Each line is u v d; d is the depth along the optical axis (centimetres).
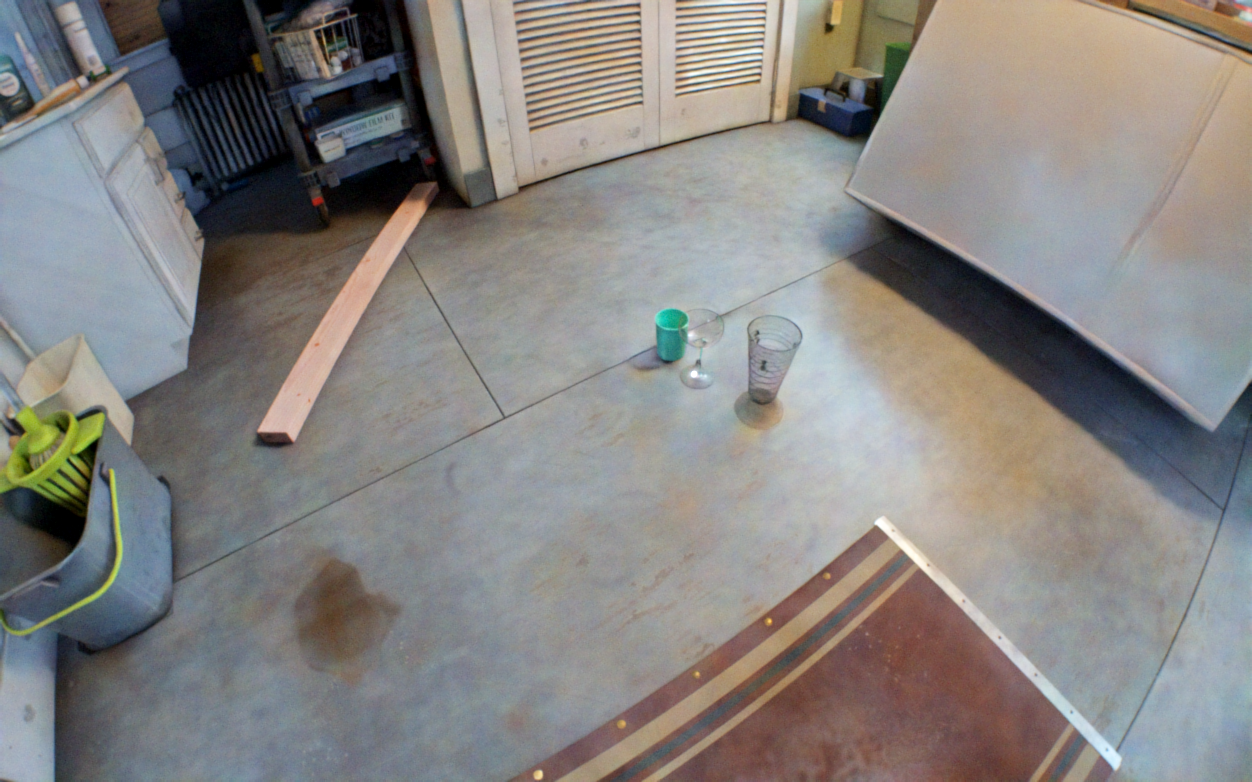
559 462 104.8
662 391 116.8
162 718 67.0
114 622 71.7
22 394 87.2
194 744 64.9
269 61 136.0
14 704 55.9
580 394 117.0
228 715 69.1
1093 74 91.5
